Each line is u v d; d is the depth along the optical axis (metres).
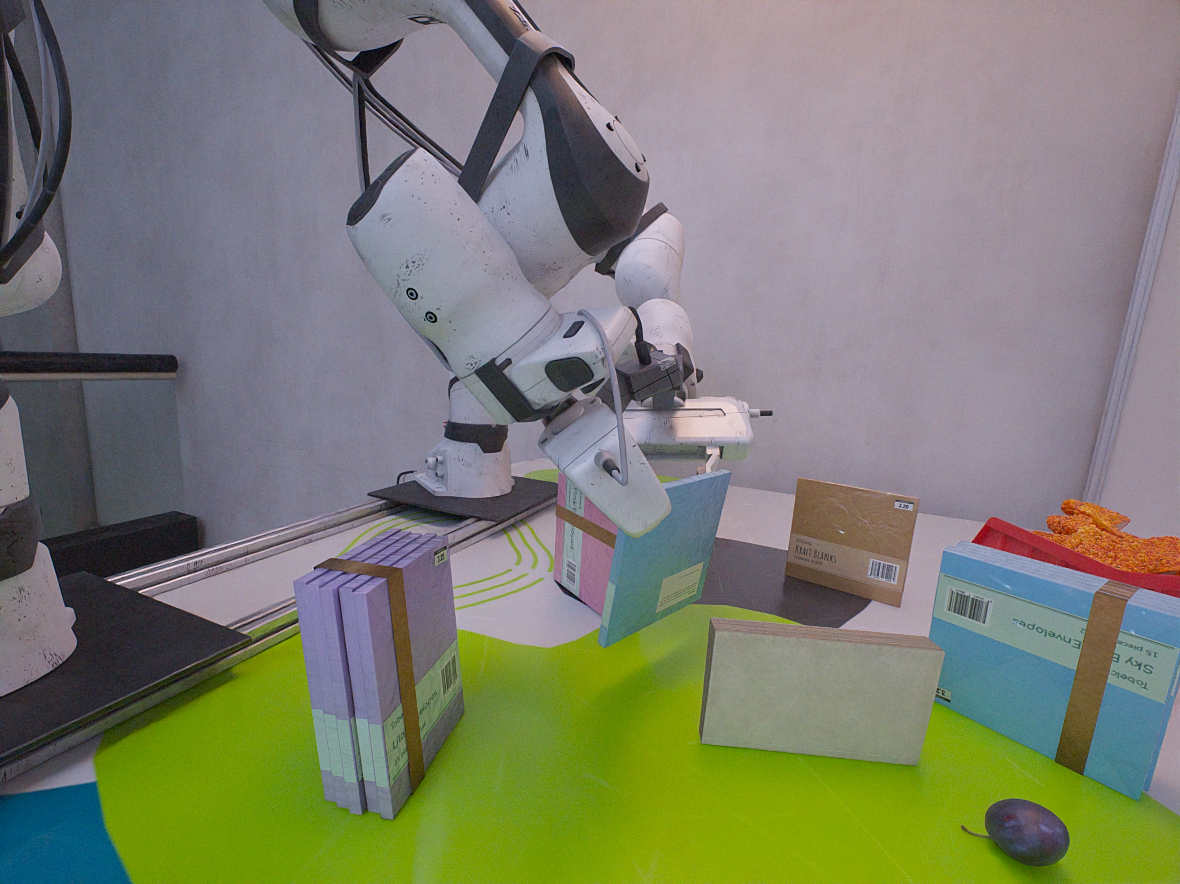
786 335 1.372
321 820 0.352
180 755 0.399
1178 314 0.912
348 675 0.344
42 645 0.428
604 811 0.371
